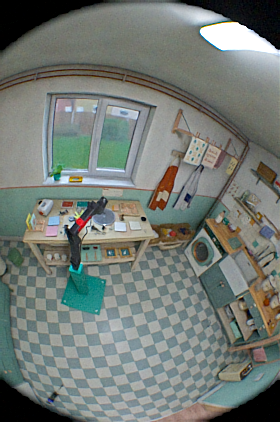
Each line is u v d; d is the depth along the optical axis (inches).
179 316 61.31
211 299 68.38
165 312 62.20
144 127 53.01
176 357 40.97
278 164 45.02
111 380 25.96
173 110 43.89
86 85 28.84
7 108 19.79
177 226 93.75
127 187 64.46
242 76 9.97
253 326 39.69
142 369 34.10
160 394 20.36
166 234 89.44
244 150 66.03
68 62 18.01
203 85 24.80
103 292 62.81
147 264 84.50
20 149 34.66
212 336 51.29
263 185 57.63
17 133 29.67
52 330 37.87
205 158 50.46
